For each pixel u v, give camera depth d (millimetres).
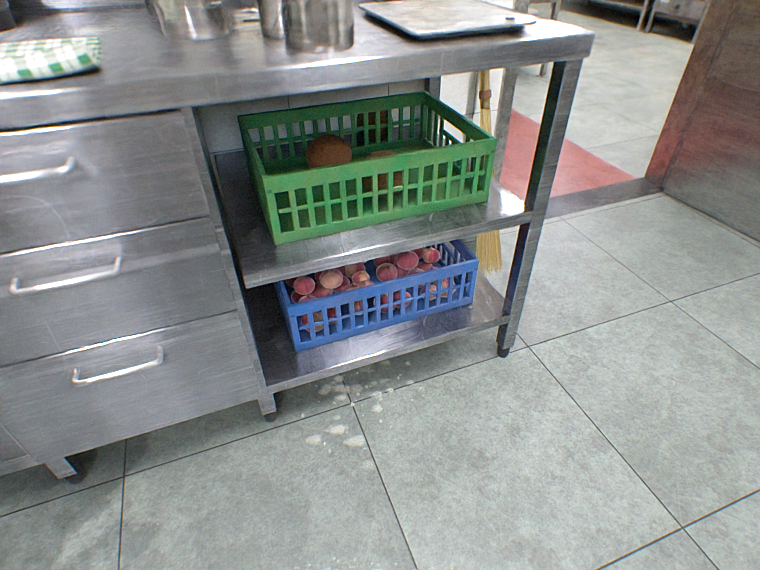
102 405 898
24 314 735
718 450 1130
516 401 1244
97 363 838
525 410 1222
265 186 858
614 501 1035
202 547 968
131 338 832
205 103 649
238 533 988
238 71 641
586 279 1646
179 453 1134
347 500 1041
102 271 739
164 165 678
